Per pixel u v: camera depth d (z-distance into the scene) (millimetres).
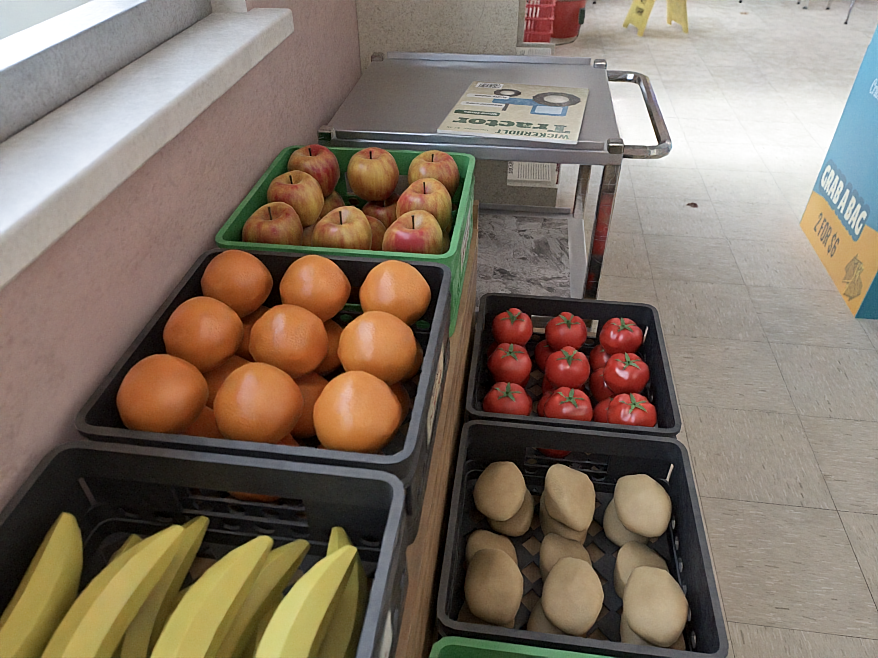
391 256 720
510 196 1540
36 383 507
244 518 544
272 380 533
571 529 811
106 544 569
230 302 666
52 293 516
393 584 449
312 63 1091
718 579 1346
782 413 1710
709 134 3155
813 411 1715
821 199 2309
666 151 988
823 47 4253
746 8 5079
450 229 949
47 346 515
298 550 508
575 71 1258
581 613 671
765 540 1417
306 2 1039
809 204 2401
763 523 1450
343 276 676
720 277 2203
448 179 878
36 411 509
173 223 690
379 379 544
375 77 1242
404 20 1327
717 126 3232
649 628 667
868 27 4617
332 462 499
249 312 687
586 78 1225
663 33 4550
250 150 870
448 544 709
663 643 659
